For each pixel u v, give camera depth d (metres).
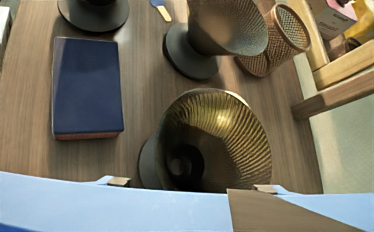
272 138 0.360
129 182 0.116
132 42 0.286
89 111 0.204
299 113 0.389
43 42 0.229
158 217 0.051
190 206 0.059
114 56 0.233
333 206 0.060
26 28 0.223
